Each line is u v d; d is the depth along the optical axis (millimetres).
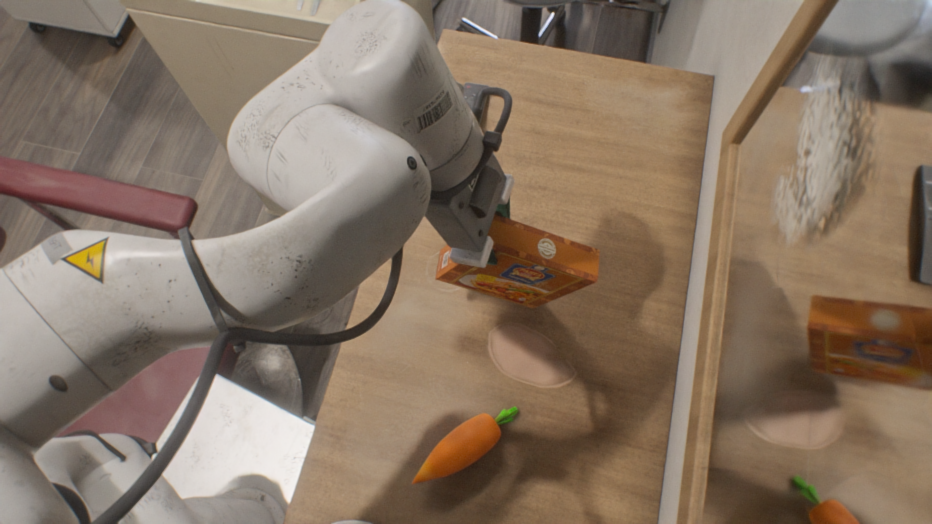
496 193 576
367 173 341
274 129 379
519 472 715
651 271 797
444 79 419
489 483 712
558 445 724
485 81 915
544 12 1995
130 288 313
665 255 804
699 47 1078
